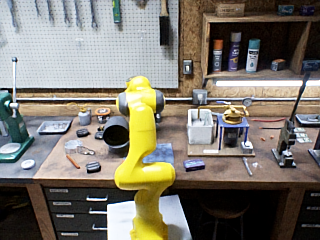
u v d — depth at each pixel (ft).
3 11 6.074
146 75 6.592
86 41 6.289
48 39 6.308
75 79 6.722
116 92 6.935
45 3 5.957
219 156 5.501
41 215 5.586
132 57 6.409
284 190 5.213
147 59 6.414
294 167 5.162
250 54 5.571
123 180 3.747
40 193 5.313
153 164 3.860
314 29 6.037
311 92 6.699
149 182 3.759
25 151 5.819
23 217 7.128
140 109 3.777
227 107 5.894
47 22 6.137
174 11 5.910
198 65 6.523
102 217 5.570
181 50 6.380
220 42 5.502
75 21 6.099
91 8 5.858
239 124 5.420
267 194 7.118
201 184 4.952
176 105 6.976
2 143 6.125
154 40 6.208
